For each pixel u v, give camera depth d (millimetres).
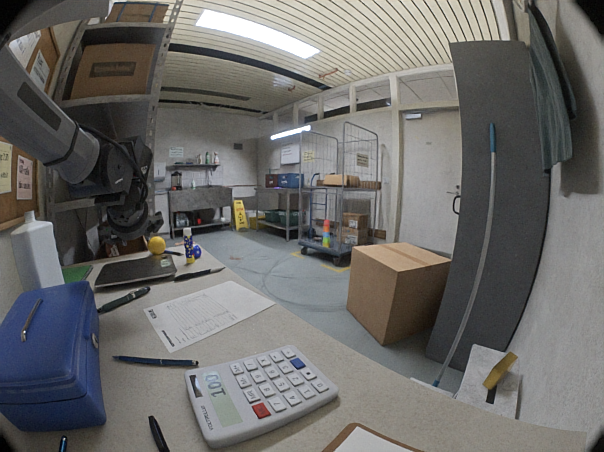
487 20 766
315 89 3277
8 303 148
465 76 690
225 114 4390
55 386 69
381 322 1248
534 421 148
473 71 648
